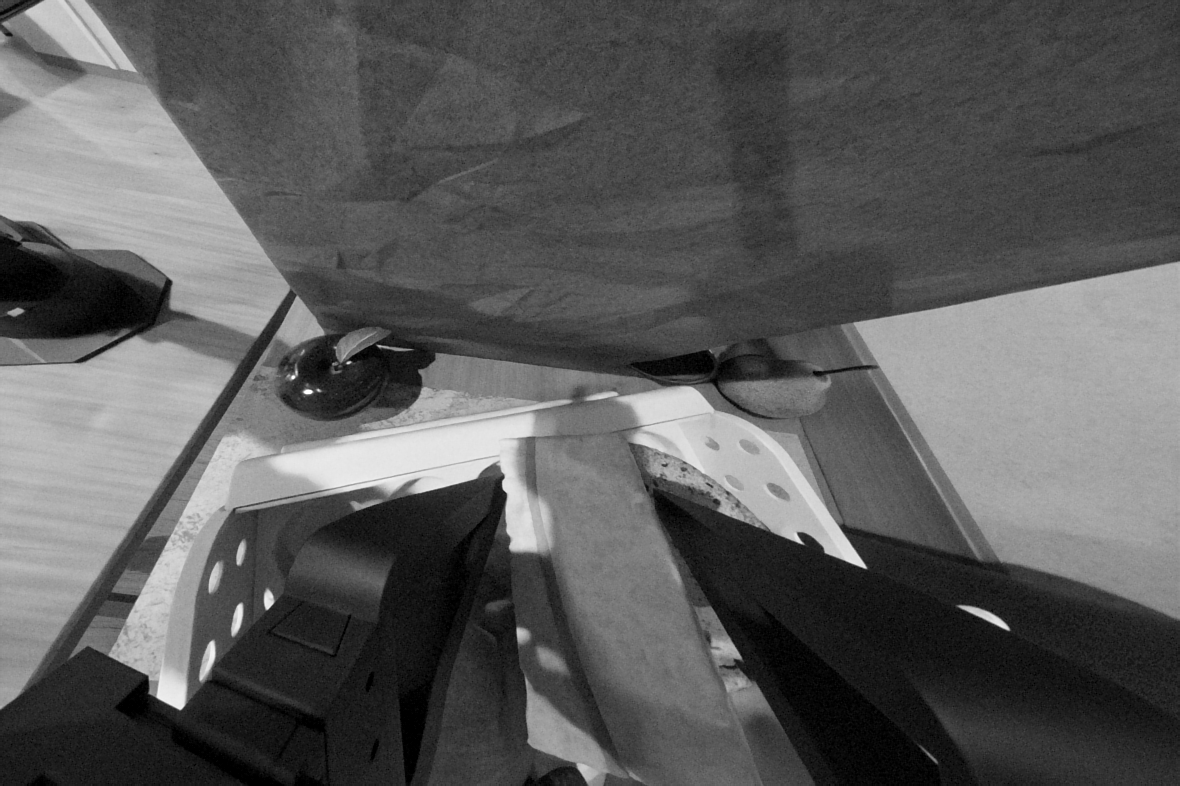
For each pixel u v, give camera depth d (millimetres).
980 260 88
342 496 149
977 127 54
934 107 51
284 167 81
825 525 136
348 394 195
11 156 1336
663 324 159
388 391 264
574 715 68
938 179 64
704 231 87
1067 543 195
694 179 70
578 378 303
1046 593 156
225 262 459
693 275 111
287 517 142
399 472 135
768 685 56
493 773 72
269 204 97
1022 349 226
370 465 136
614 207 82
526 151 68
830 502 281
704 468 184
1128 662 128
